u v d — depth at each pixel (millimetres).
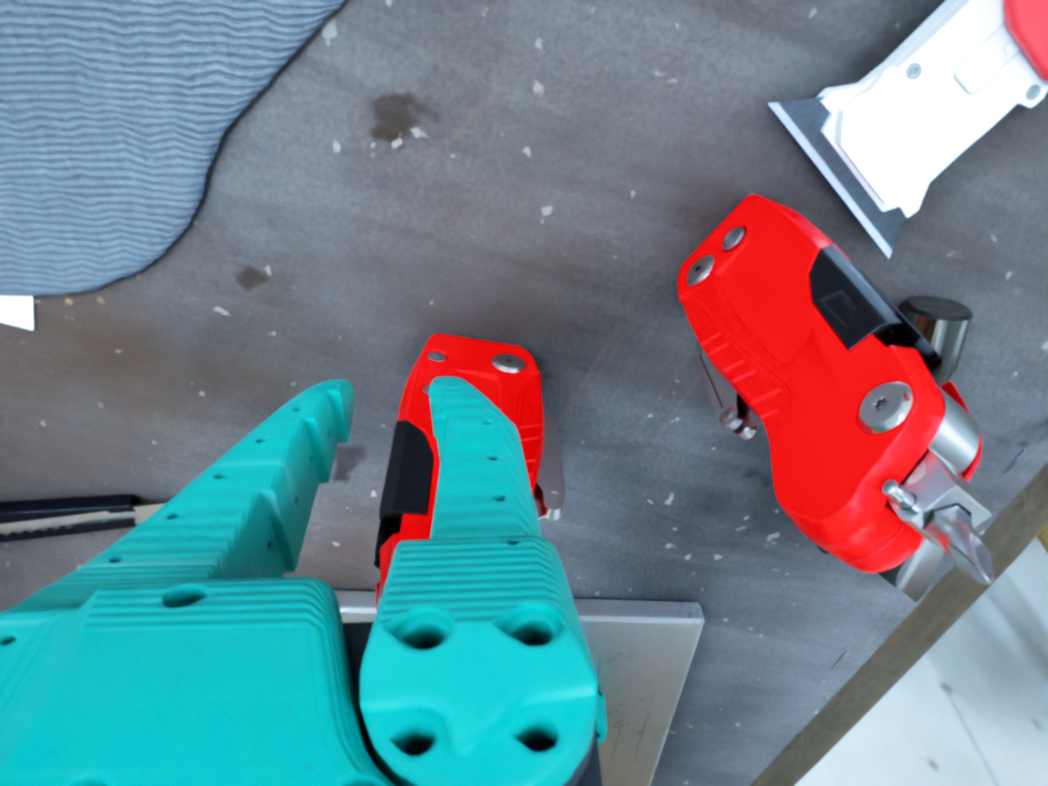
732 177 205
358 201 206
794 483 134
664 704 322
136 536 96
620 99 193
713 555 288
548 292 223
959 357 217
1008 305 229
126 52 180
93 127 190
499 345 230
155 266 216
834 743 370
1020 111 196
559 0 179
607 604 296
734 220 205
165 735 57
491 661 63
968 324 212
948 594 309
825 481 129
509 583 72
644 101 193
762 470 264
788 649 322
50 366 234
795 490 133
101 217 203
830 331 148
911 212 201
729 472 264
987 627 836
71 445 251
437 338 226
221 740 57
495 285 222
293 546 114
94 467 257
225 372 236
